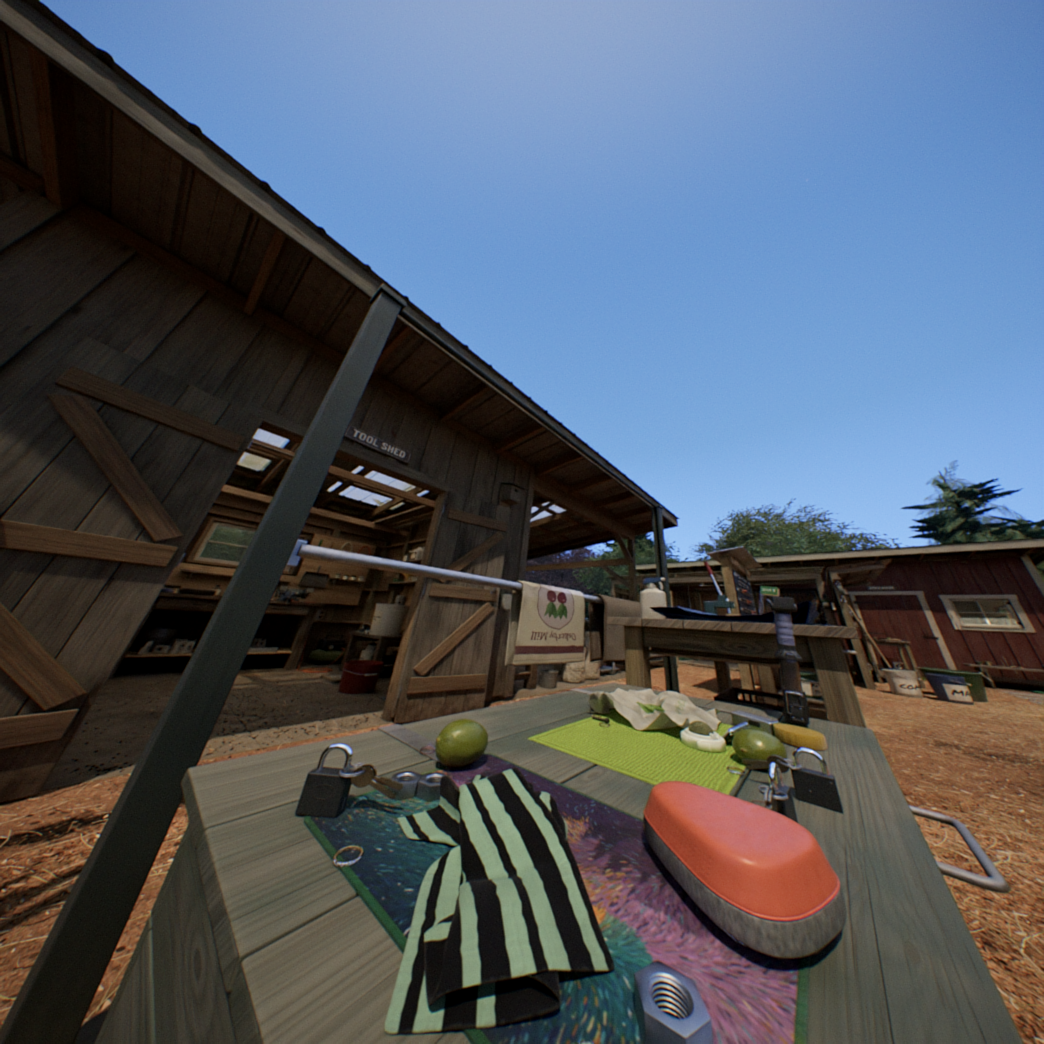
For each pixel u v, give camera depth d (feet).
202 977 0.727
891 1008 0.553
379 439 7.376
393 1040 0.473
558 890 0.695
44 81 3.546
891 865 0.908
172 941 0.882
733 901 0.646
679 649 3.737
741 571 13.750
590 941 0.612
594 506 15.068
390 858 0.814
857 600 23.203
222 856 0.795
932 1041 0.511
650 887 0.773
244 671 10.254
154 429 4.771
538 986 0.545
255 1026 0.484
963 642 19.635
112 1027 0.906
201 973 0.736
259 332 6.106
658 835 0.847
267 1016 0.492
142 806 1.631
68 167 4.303
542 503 14.401
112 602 3.990
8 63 3.734
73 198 4.634
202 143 4.286
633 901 0.731
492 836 0.814
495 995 0.529
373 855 0.821
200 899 0.876
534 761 1.439
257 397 5.847
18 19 3.278
